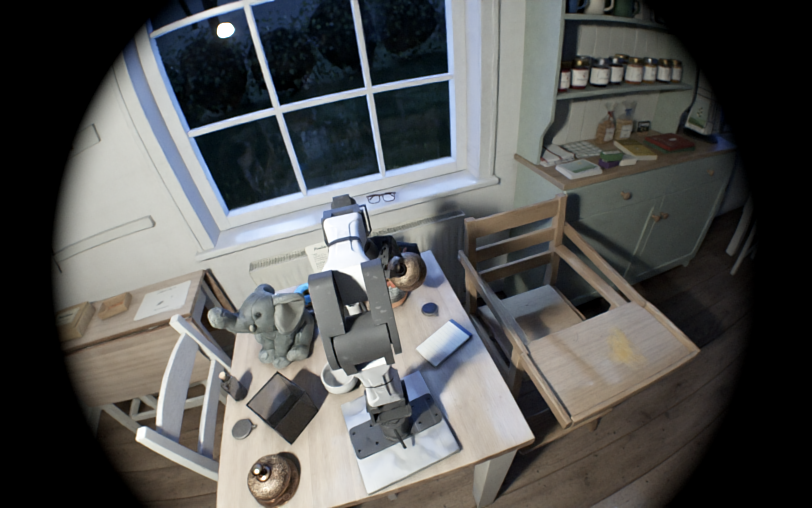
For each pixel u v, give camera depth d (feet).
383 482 1.906
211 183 4.039
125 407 5.173
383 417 1.988
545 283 3.999
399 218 4.750
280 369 2.712
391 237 2.378
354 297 1.316
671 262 5.790
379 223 4.702
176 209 3.609
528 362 2.388
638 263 5.378
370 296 1.186
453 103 4.334
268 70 3.466
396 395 1.772
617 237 4.747
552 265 3.730
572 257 3.392
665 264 5.764
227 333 4.689
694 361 4.624
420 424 2.141
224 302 4.535
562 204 3.289
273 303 2.458
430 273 3.441
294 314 2.601
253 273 4.171
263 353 2.707
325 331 1.176
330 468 2.047
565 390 2.226
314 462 2.086
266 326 2.410
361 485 1.947
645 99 4.608
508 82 3.939
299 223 4.289
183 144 3.583
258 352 2.880
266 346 2.716
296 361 2.760
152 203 3.549
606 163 3.939
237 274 4.522
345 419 2.259
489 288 3.188
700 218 5.239
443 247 4.868
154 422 4.928
